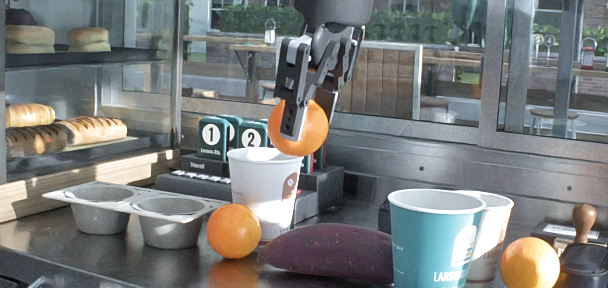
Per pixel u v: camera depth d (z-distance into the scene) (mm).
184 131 1298
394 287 701
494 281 800
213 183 1069
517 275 729
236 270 802
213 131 1134
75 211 903
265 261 807
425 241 655
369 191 1142
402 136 1155
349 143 1159
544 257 726
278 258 789
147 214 835
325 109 784
